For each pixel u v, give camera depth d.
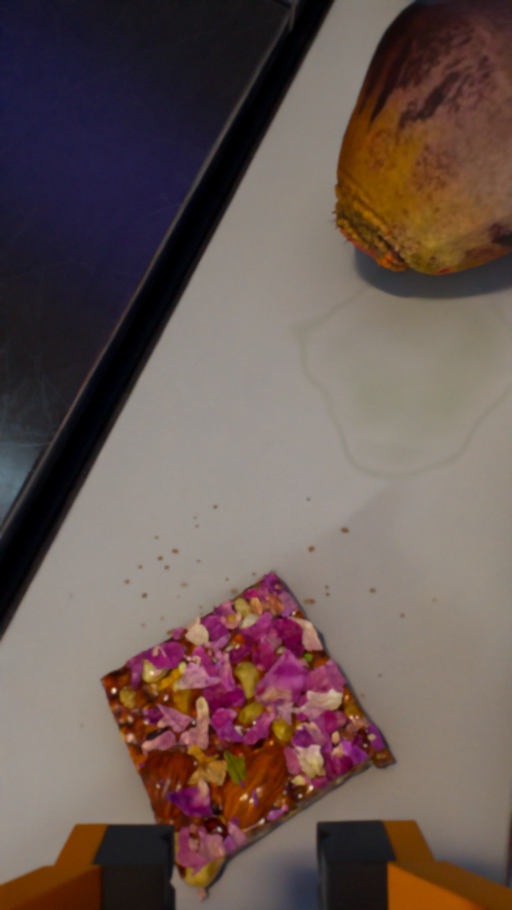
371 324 0.309
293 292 0.328
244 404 0.302
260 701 0.231
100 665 0.259
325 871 0.118
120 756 0.242
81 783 0.240
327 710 0.224
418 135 0.262
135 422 0.310
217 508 0.281
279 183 0.365
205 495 0.285
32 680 0.261
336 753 0.218
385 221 0.280
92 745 0.245
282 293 0.329
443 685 0.232
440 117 0.257
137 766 0.231
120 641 0.262
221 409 0.304
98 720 0.249
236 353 0.317
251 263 0.342
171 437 0.302
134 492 0.292
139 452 0.301
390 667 0.238
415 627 0.243
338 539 0.264
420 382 0.290
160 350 0.327
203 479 0.288
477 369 0.287
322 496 0.274
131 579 0.273
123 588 0.272
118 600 0.270
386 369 0.296
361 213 0.284
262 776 0.220
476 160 0.257
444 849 0.210
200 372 0.316
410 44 0.265
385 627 0.245
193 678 0.241
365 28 0.414
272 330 0.319
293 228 0.348
